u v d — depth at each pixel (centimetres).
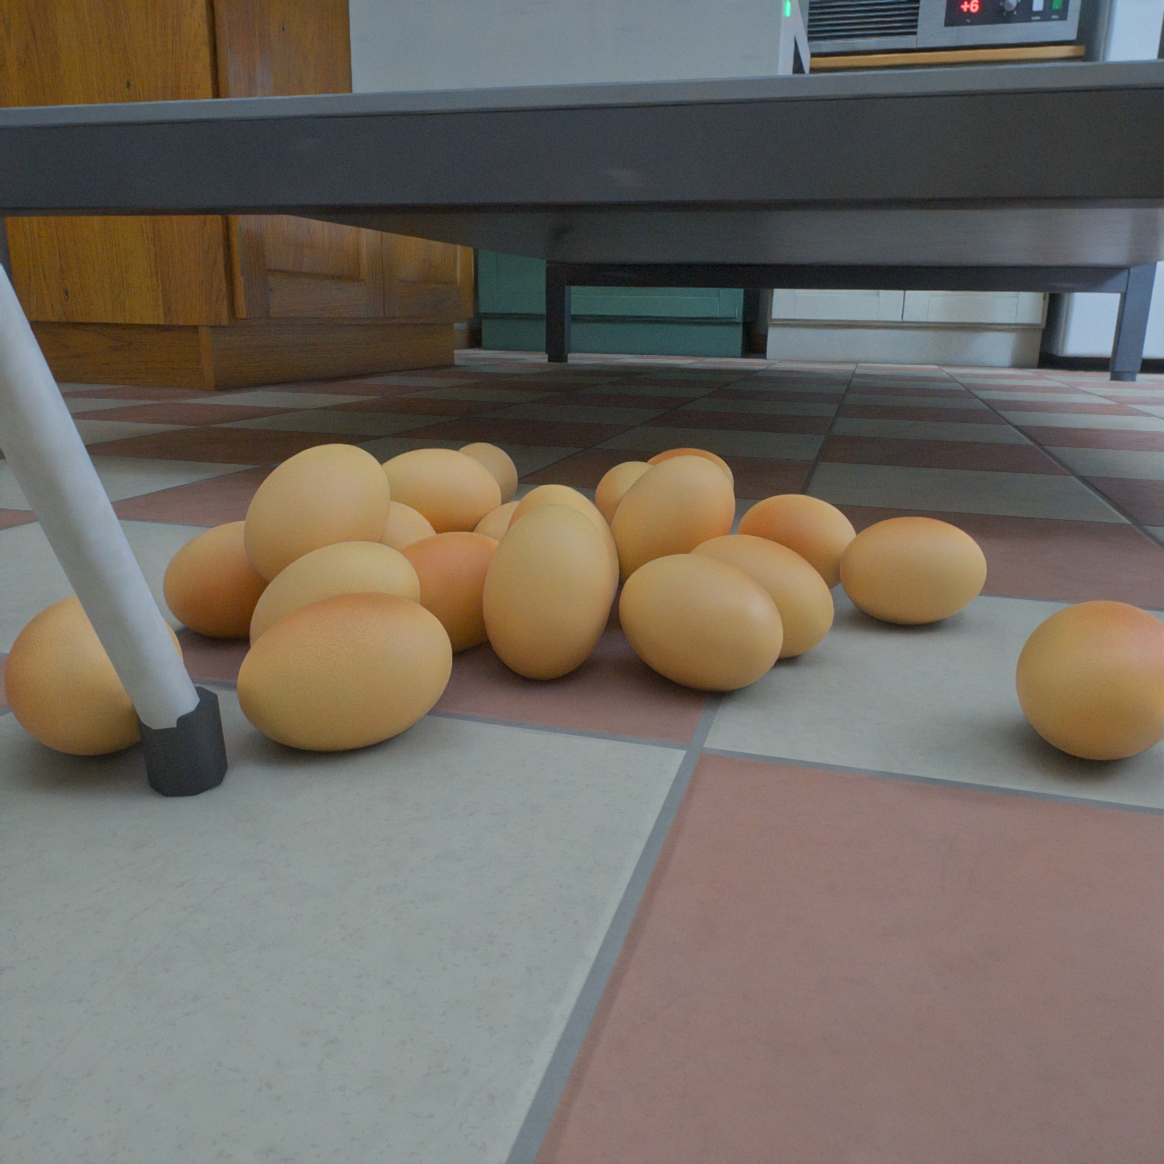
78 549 20.6
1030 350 254.2
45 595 41.1
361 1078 15.7
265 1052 16.2
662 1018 17.1
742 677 30.6
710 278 221.5
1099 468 82.5
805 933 19.6
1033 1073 16.0
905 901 20.7
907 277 210.5
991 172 48.9
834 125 50.3
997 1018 17.3
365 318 173.9
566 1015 17.2
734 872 21.7
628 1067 16.0
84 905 20.0
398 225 131.7
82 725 24.2
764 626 30.2
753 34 76.4
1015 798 25.3
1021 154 48.3
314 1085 15.5
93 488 20.4
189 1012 17.0
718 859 22.2
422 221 125.0
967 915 20.3
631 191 53.7
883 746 28.2
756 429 105.8
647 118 52.6
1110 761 27.5
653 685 32.4
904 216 107.3
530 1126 14.8
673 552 36.6
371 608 26.5
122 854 21.9
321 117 57.6
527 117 54.3
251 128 58.7
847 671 34.1
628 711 30.3
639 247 166.5
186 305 138.2
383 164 57.1
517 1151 14.4
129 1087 15.4
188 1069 15.8
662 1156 14.3
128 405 118.0
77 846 22.2
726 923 19.8
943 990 18.0
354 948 18.8
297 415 110.7
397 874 21.3
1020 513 62.6
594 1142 14.5
